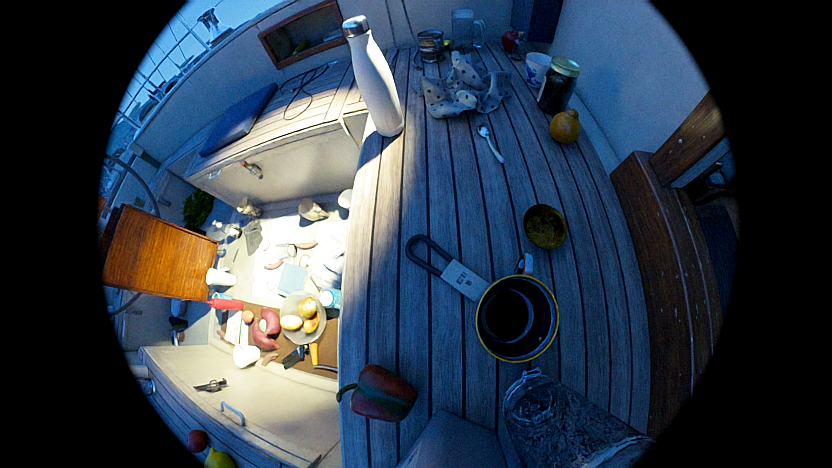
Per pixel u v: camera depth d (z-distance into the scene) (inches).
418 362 10.35
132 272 14.34
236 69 24.84
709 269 5.58
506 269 11.61
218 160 23.32
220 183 29.95
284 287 30.29
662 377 5.87
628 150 11.93
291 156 25.81
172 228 22.74
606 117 13.71
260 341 24.90
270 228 36.28
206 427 8.72
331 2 18.68
